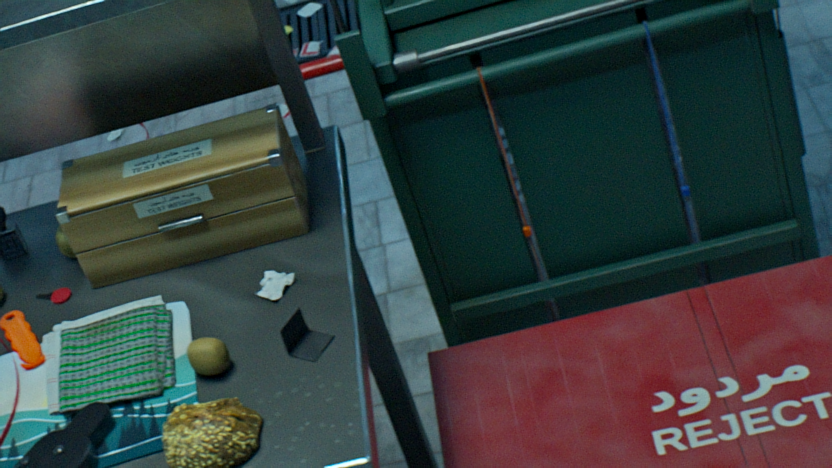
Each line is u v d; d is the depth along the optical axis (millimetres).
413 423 2603
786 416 2149
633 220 2871
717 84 2722
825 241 3130
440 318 2996
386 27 2784
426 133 2787
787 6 3737
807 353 2220
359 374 1972
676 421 2203
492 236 2897
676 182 2852
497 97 2746
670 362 2287
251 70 2321
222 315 2140
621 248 2903
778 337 2258
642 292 2953
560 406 2291
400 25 2821
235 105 4165
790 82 2880
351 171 3791
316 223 2225
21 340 2225
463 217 2877
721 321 2316
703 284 2974
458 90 2741
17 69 2330
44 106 2362
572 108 2754
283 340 2025
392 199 3661
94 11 2063
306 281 2138
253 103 4145
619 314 2391
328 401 1953
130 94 2347
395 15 2811
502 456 2254
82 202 2211
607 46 2648
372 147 3836
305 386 1986
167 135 2270
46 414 2096
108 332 2155
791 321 2273
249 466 1913
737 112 2750
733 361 2251
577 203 2855
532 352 2389
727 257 2908
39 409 2108
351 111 3978
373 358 2535
